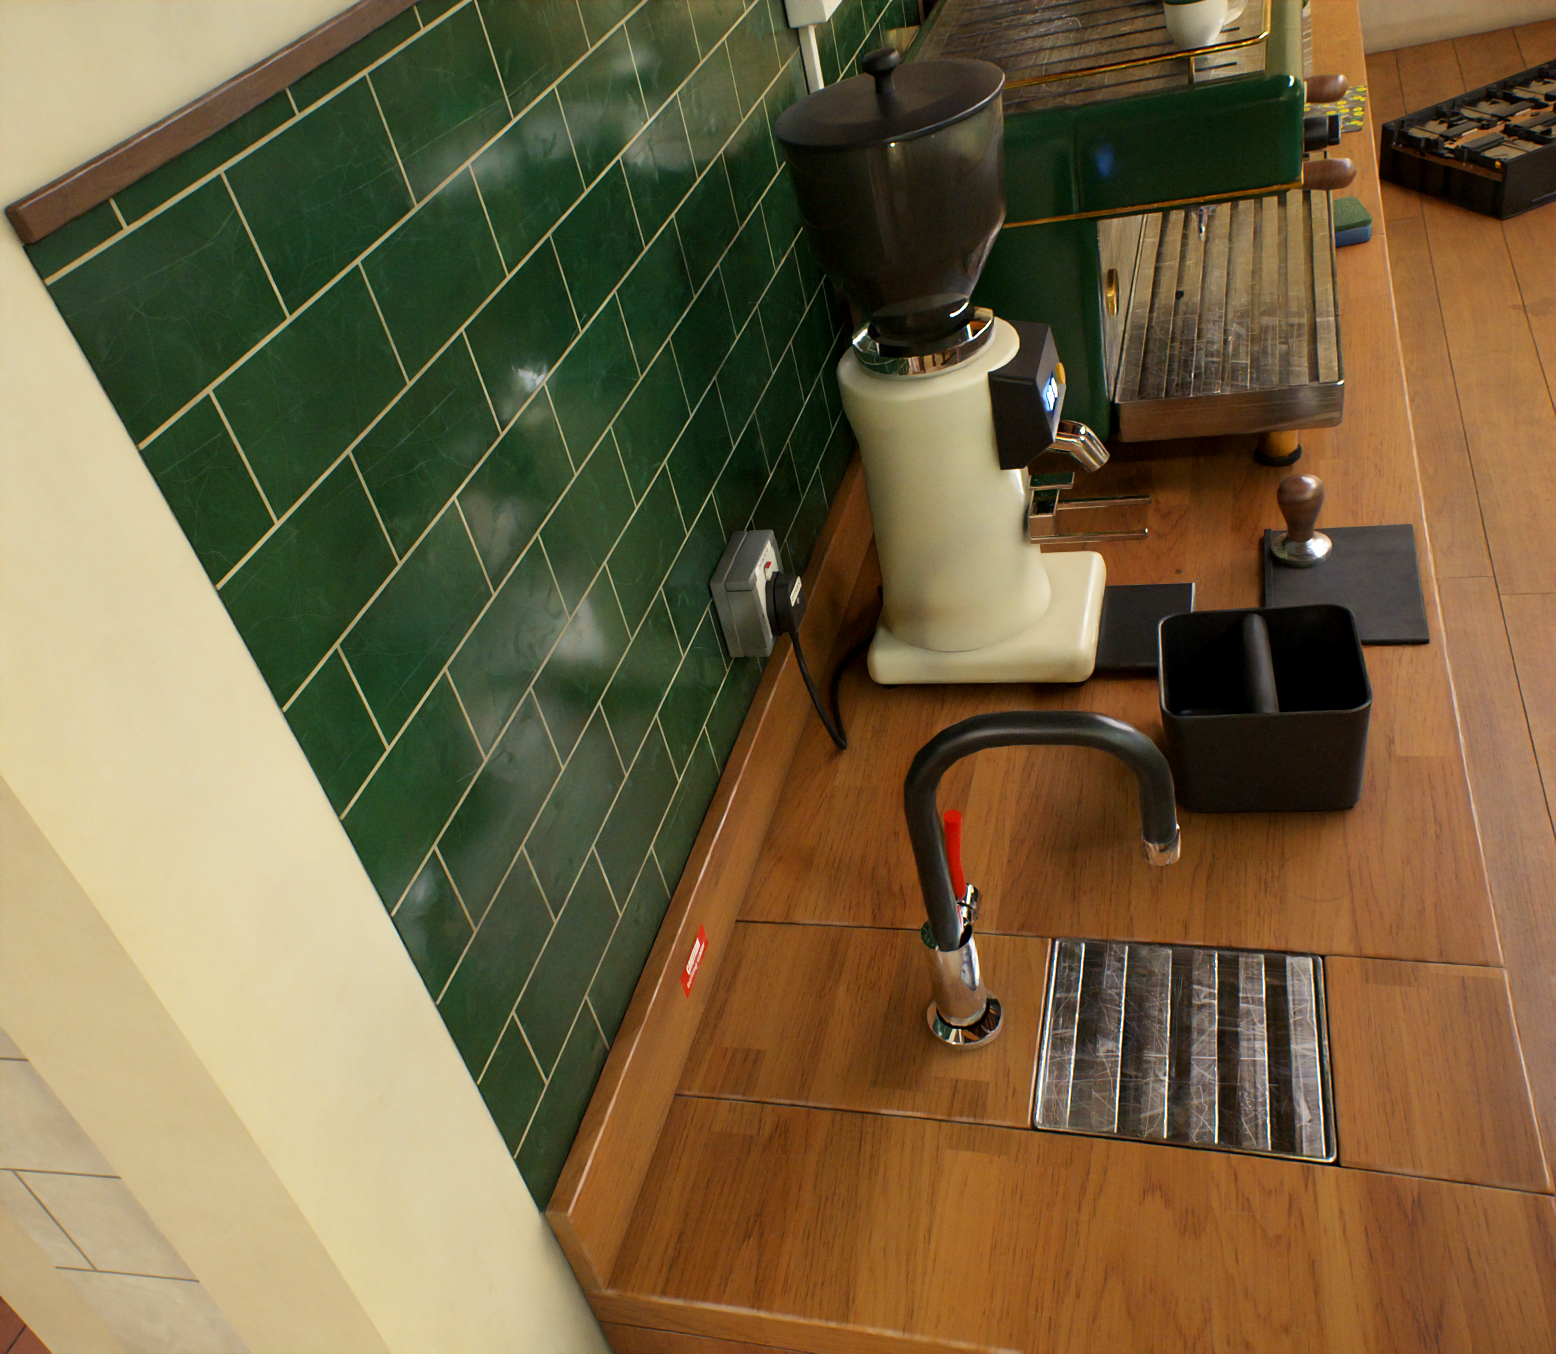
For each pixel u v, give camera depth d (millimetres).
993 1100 1075
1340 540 1524
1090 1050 1128
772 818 1375
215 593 689
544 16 1015
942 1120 1074
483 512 917
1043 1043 1104
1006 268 1561
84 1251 877
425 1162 850
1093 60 1566
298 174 755
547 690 993
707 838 1237
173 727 663
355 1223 788
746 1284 1003
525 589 966
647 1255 1037
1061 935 1186
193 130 678
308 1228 755
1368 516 1558
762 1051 1156
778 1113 1106
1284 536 1525
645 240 1168
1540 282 3727
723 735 1312
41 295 603
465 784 891
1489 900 1129
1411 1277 920
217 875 688
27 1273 921
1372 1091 1021
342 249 787
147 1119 725
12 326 589
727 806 1266
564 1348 1011
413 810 837
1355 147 2359
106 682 627
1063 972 1156
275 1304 819
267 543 722
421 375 855
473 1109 899
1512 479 3090
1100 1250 969
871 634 1570
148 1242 850
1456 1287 911
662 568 1186
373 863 800
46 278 603
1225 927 1157
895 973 1190
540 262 998
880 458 1352
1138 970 1177
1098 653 1444
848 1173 1053
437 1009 862
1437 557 2934
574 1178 993
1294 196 1981
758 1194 1056
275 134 740
